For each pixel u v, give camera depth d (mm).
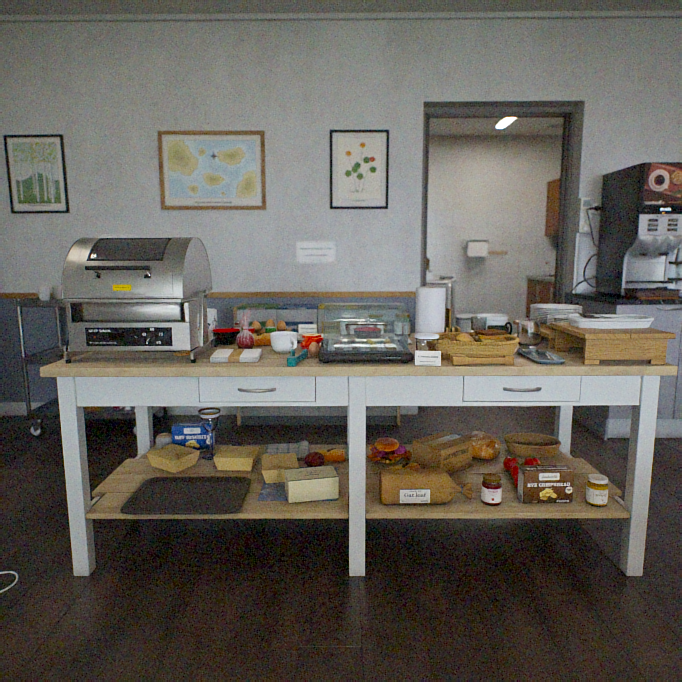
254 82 3648
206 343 2069
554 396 1883
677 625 1714
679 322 3282
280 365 1857
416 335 1903
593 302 3572
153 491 2129
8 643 1646
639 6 3476
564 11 3536
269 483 2202
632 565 1969
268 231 3800
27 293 3867
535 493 2015
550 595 1867
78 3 3404
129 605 1822
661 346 1843
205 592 1891
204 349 2037
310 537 2257
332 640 1653
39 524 2375
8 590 1907
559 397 1884
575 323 1987
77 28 3602
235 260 3832
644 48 3600
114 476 2285
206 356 2028
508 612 1779
